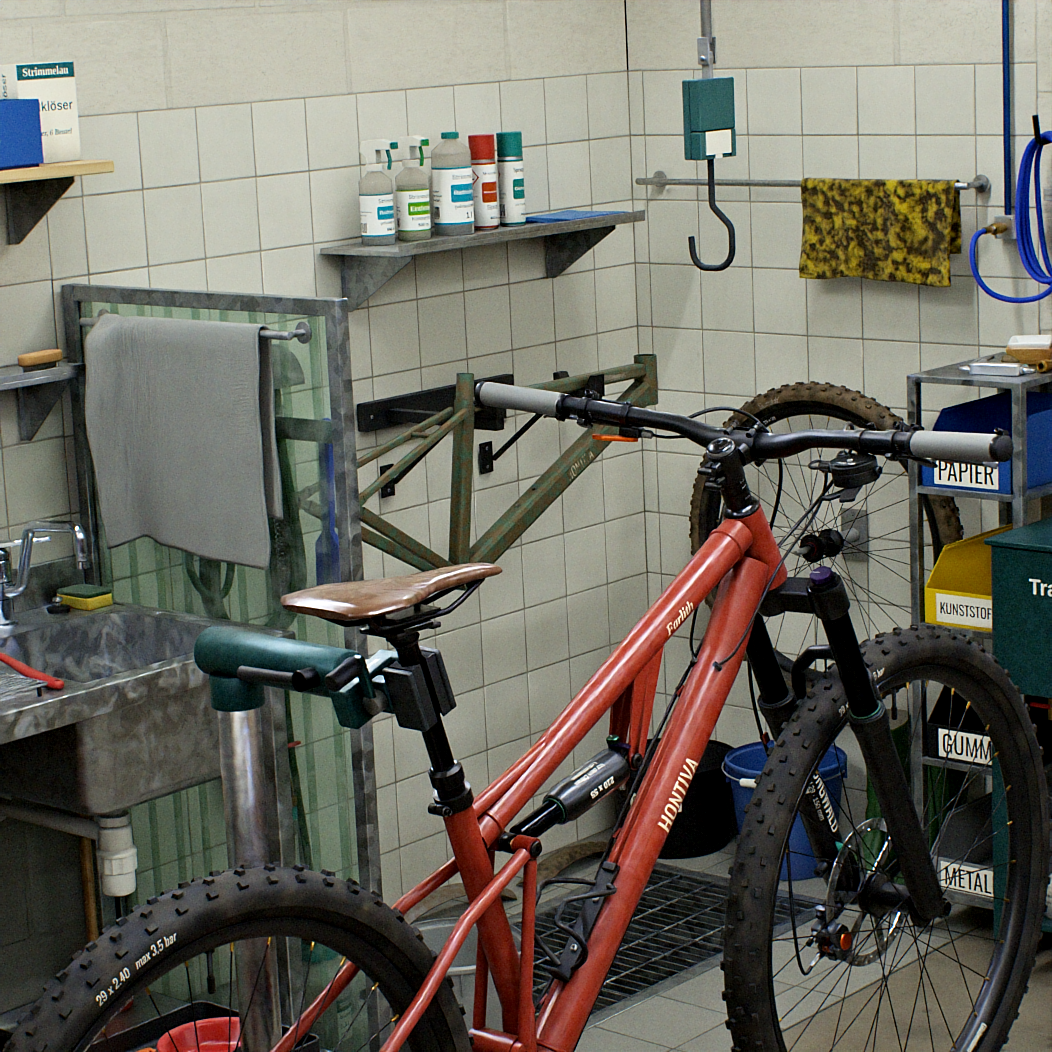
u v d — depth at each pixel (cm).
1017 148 568.1
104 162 488.7
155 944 257.2
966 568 569.7
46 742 463.4
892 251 582.3
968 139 575.6
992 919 580.3
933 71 578.4
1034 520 581.5
